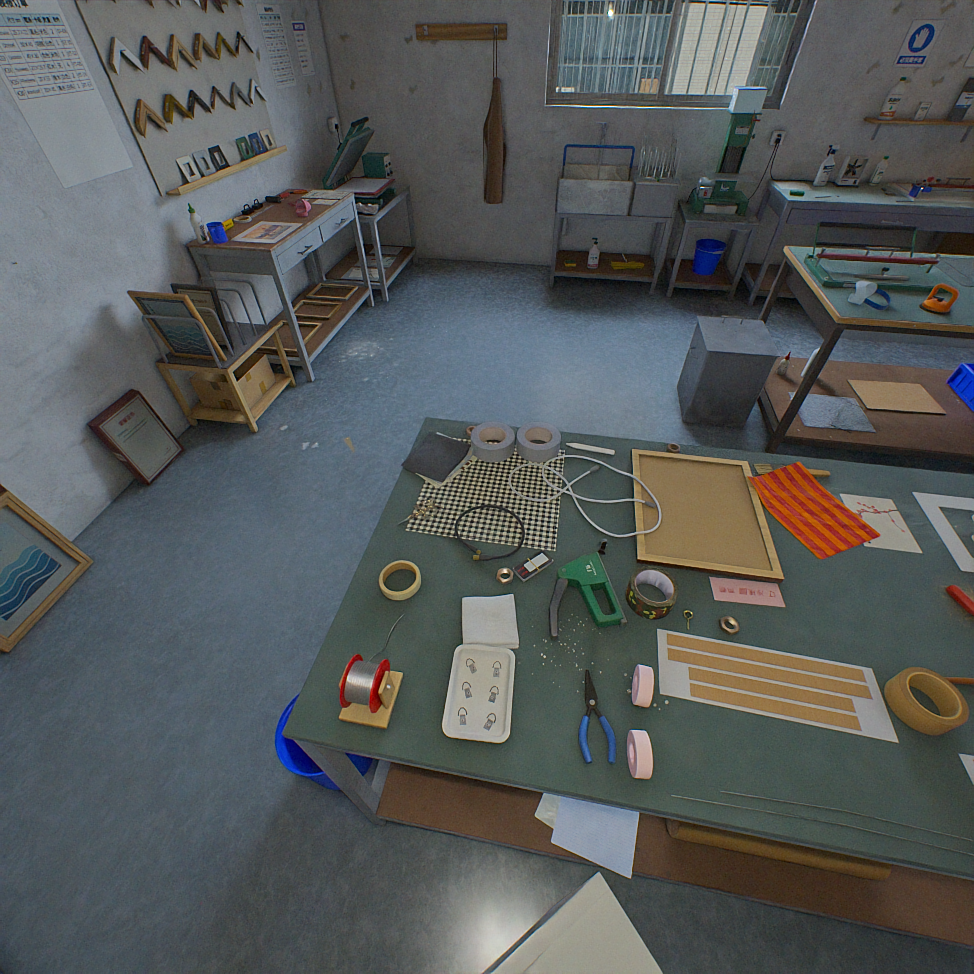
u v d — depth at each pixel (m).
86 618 1.946
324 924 1.287
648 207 3.720
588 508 1.219
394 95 3.932
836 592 1.039
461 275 4.501
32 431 2.010
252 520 2.322
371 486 2.486
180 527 2.292
